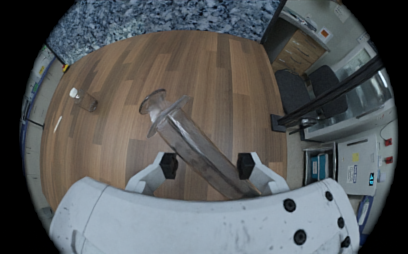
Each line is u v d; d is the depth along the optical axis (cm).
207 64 36.7
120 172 25.7
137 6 20.8
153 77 33.4
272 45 88.8
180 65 35.6
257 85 36.9
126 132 28.5
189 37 40.6
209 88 34.3
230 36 43.9
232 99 34.2
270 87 37.6
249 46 43.2
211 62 37.2
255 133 32.5
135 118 29.7
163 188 26.4
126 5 17.2
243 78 36.9
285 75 72.0
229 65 37.7
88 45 28.6
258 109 34.5
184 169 28.2
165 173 8.0
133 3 17.9
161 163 7.7
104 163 25.3
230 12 30.6
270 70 40.3
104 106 29.2
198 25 39.8
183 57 36.7
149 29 38.2
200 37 41.2
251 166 7.6
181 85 33.6
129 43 37.8
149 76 33.4
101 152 25.9
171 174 8.1
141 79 32.9
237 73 37.1
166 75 34.0
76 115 26.6
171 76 34.1
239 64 38.5
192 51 38.0
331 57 70.4
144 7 23.0
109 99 30.0
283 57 82.7
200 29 42.4
